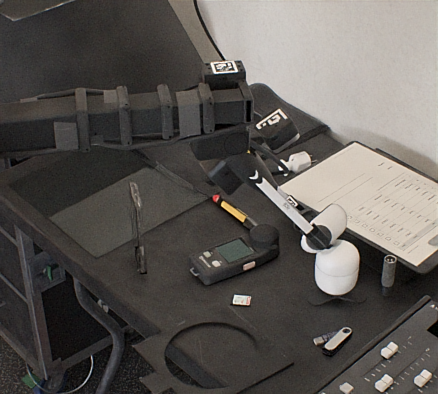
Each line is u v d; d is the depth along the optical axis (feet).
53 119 3.693
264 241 5.099
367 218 5.144
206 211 5.531
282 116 4.331
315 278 4.871
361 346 4.596
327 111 6.230
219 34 6.799
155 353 4.559
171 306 4.863
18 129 3.692
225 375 4.456
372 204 5.249
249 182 4.336
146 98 3.805
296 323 4.743
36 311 6.778
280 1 6.156
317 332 4.686
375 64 5.717
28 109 3.727
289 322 4.751
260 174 4.320
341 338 4.591
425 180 5.435
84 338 7.256
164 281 5.025
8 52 5.926
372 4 5.535
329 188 5.381
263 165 4.360
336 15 5.808
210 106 3.769
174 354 4.671
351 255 4.744
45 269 6.630
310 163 5.794
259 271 5.082
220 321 4.741
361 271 5.065
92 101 3.780
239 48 6.685
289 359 4.512
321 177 5.473
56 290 6.831
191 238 5.325
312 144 6.109
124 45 6.353
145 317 4.801
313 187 5.392
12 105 3.757
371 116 5.925
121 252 5.230
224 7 6.631
